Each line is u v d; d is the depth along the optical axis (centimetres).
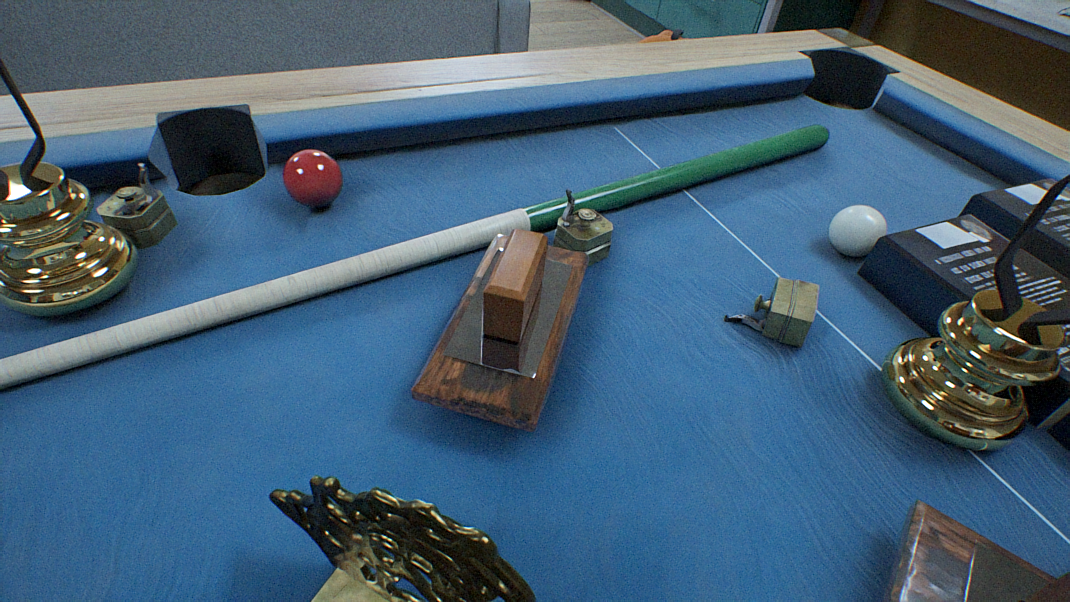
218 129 56.9
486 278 41.3
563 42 314.6
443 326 42.3
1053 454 38.1
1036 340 32.7
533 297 38.3
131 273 41.3
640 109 70.3
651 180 55.8
